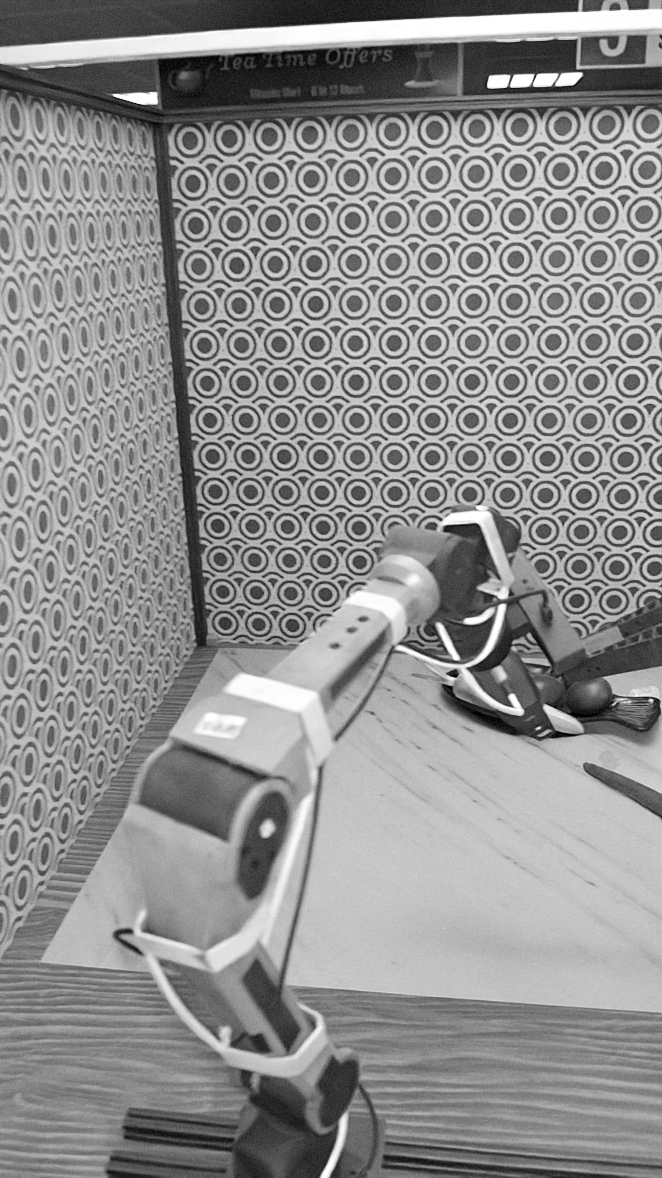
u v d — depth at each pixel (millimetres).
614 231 1465
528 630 858
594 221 1464
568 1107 860
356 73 3109
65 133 1170
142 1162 802
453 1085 887
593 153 1429
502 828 1256
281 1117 728
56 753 1197
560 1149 820
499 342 1551
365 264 1535
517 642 1740
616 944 1050
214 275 1574
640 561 1652
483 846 1222
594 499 1624
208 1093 886
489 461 1625
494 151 1447
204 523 1739
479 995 989
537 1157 796
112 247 1337
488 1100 870
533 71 5202
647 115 1399
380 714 1548
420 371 1586
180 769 572
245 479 1697
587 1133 834
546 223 1474
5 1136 846
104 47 954
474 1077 895
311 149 1482
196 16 3474
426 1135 838
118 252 1361
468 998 986
